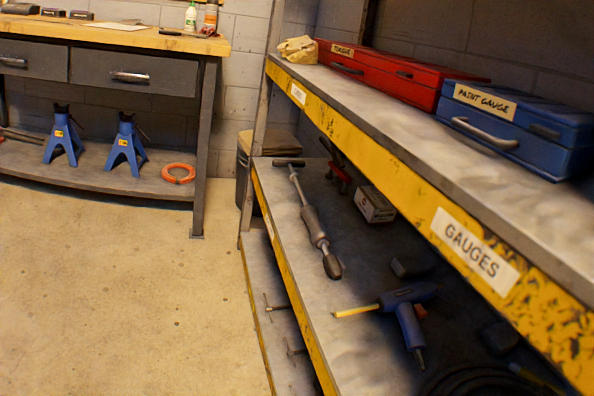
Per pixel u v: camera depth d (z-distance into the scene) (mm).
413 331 340
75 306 654
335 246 615
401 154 291
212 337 683
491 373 225
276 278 873
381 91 587
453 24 678
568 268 97
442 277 498
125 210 1233
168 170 1356
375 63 616
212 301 834
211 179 1684
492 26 554
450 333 345
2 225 855
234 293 888
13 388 303
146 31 1118
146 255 989
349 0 1284
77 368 447
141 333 638
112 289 777
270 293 801
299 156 1662
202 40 1073
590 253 100
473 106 337
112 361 510
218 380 532
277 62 852
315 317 409
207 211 1370
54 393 346
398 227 698
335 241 634
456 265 185
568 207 158
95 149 1385
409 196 266
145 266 930
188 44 983
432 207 232
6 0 1220
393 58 564
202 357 603
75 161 1182
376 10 1059
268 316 705
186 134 1624
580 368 57
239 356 627
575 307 81
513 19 498
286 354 572
